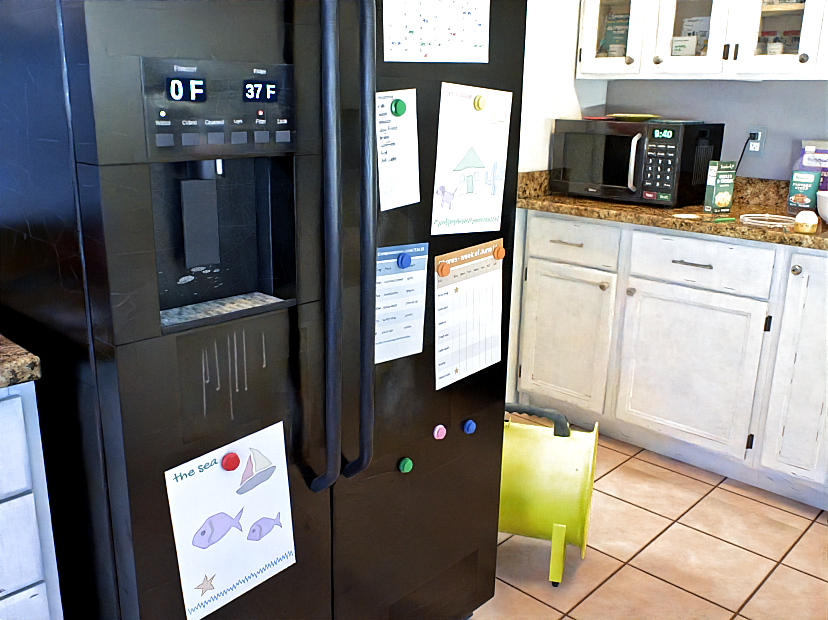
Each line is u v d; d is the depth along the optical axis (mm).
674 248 2621
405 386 1491
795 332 2400
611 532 2376
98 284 1031
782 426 2484
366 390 1323
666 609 2021
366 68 1180
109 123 966
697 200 2893
